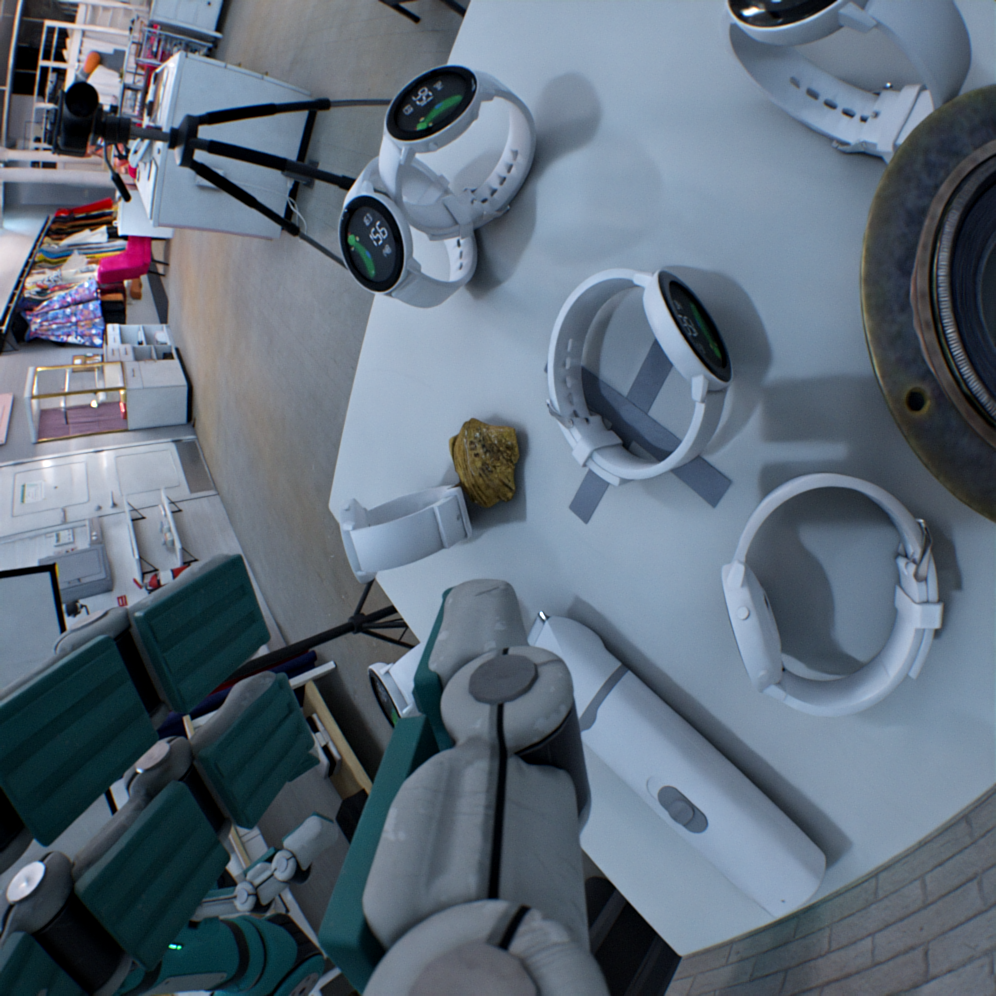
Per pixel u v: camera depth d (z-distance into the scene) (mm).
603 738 181
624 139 157
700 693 177
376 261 185
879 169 98
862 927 486
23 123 6336
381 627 1246
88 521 2775
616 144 159
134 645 59
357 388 319
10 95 5533
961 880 367
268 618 3086
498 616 62
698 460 164
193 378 4039
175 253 4448
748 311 141
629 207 163
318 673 2296
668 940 202
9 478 2622
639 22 137
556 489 213
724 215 139
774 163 121
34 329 3716
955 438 71
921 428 76
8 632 503
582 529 207
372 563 208
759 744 160
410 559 205
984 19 54
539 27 167
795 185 119
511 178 194
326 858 2074
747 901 167
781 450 142
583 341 184
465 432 225
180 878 51
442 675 51
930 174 62
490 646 54
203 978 232
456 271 224
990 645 96
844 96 95
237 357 2869
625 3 138
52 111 507
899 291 74
